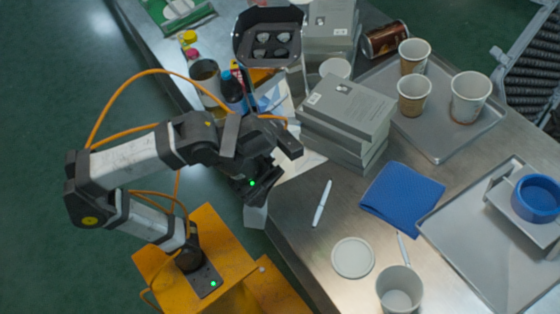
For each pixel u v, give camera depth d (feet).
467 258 3.127
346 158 3.570
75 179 2.495
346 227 3.407
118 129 7.926
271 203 3.618
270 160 2.925
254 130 2.530
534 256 3.065
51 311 6.227
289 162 3.807
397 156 3.681
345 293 3.136
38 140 8.079
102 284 6.337
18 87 8.977
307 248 3.361
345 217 3.453
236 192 2.953
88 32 9.618
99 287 6.319
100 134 7.926
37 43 9.688
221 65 4.586
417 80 3.755
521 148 3.548
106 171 2.489
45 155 7.853
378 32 4.148
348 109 3.287
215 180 7.019
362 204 3.459
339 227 3.415
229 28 4.887
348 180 3.627
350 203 3.512
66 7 10.273
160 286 3.657
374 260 3.206
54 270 6.575
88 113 8.261
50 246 6.812
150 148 2.476
